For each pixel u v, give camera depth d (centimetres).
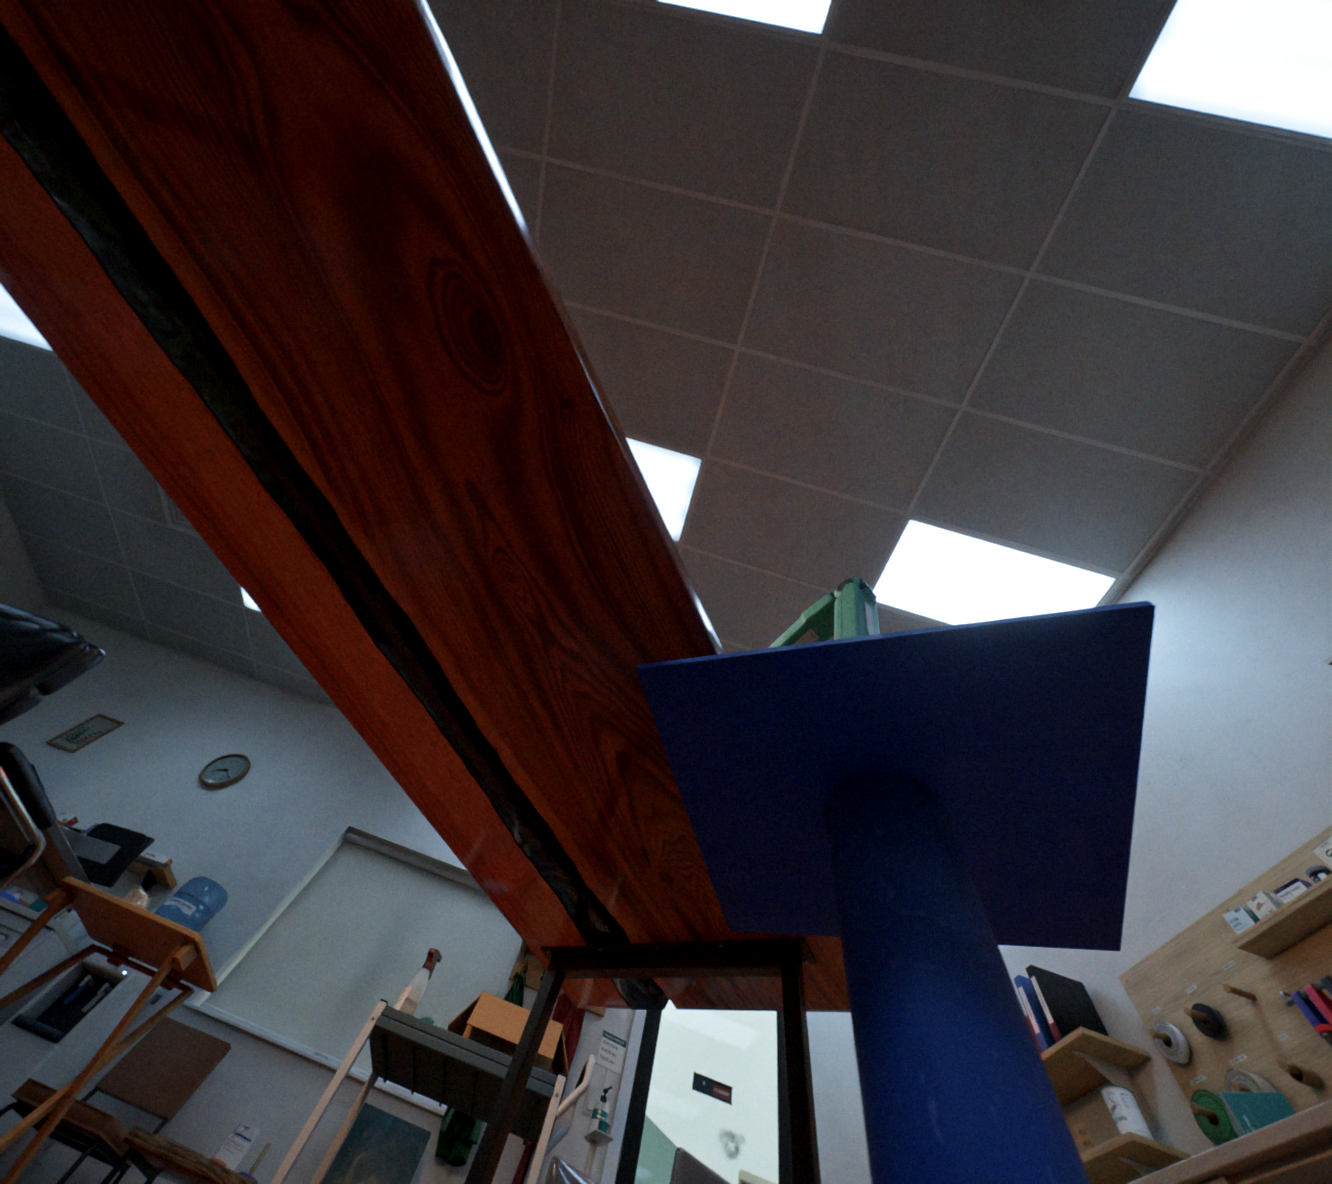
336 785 397.3
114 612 473.3
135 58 55.1
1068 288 222.2
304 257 60.5
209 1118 237.4
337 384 66.8
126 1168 206.9
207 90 54.9
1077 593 276.6
